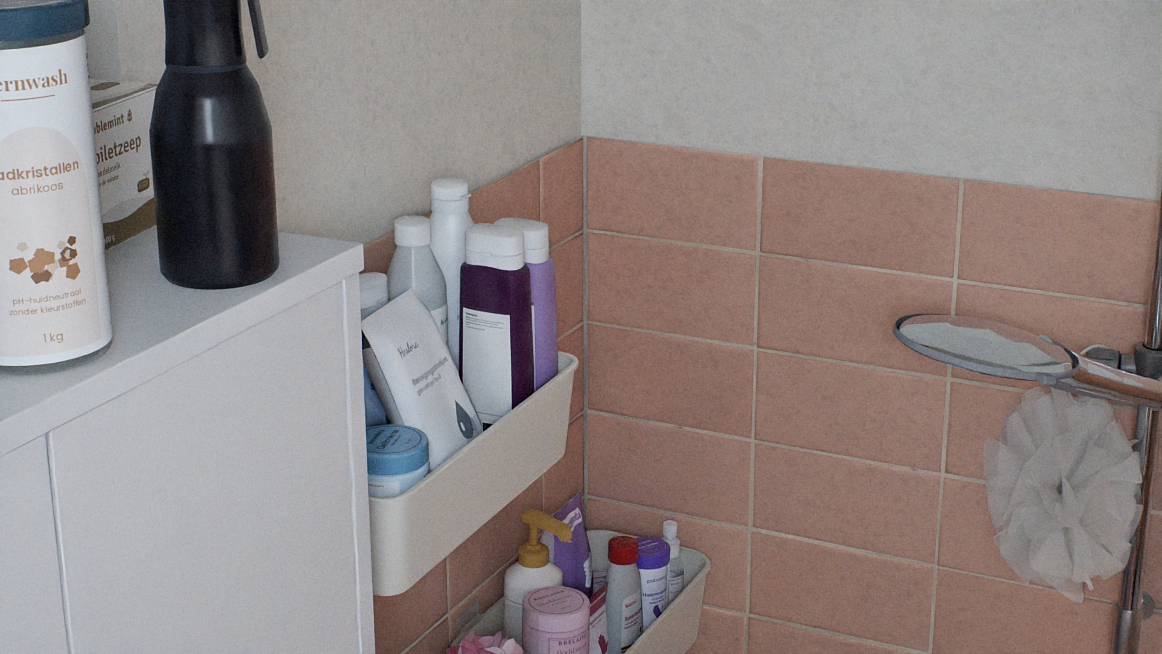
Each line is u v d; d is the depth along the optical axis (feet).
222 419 3.685
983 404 6.160
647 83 6.364
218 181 3.659
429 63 5.533
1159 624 6.124
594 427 6.839
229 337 3.638
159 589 3.580
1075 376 5.306
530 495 6.518
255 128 3.681
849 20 5.993
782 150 6.225
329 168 5.134
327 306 3.968
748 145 6.272
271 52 4.814
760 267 6.359
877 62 5.995
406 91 5.439
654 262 6.528
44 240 3.228
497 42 5.890
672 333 6.586
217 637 3.778
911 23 5.909
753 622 6.793
